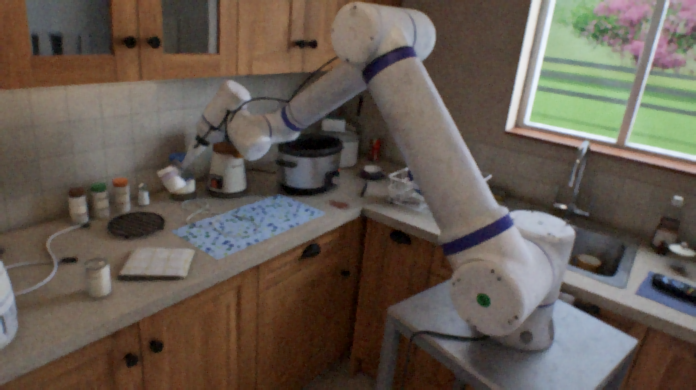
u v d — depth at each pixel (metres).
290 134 1.472
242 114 1.399
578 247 1.826
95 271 1.098
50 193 1.468
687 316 1.272
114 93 1.547
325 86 1.284
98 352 1.098
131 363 1.148
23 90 1.325
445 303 1.197
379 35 0.940
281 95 2.190
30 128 1.368
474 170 0.930
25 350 0.935
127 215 1.537
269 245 1.467
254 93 2.051
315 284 1.802
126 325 1.095
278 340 1.704
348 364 2.266
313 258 1.733
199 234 1.493
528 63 2.047
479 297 0.881
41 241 1.359
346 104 2.574
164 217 1.590
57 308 1.074
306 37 1.760
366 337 2.046
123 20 1.193
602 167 1.837
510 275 0.838
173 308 1.251
